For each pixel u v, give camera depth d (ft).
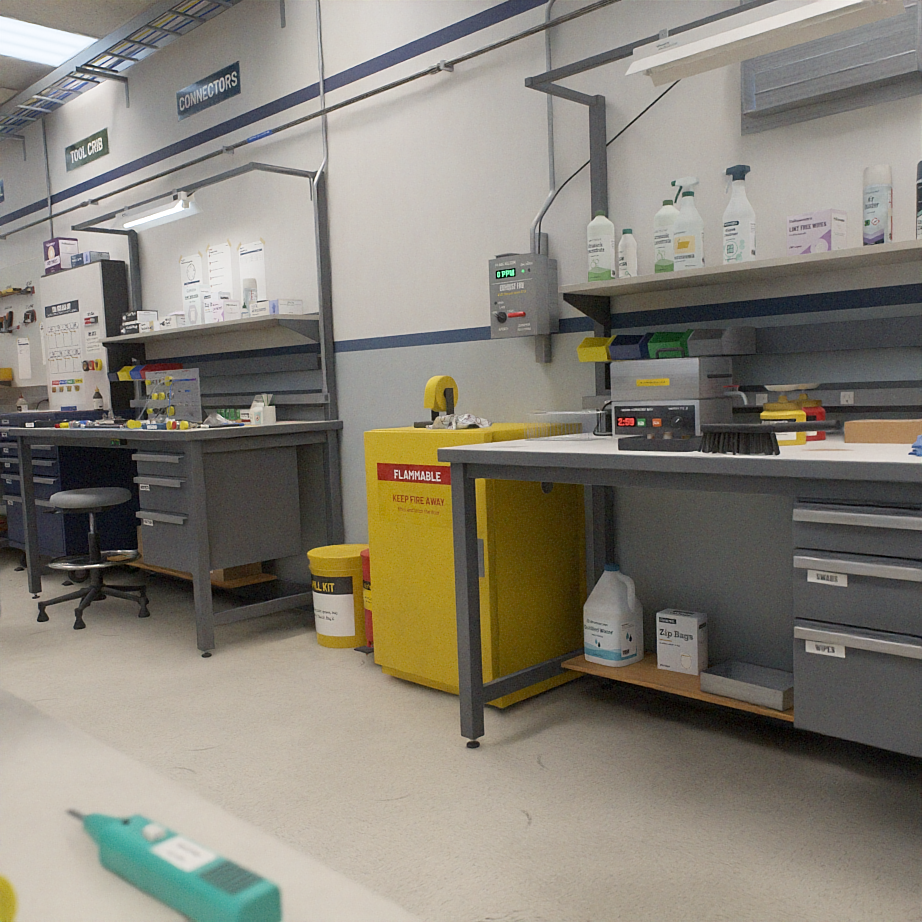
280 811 7.566
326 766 8.434
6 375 21.740
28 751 2.561
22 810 2.193
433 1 11.410
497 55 10.771
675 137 9.252
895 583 5.839
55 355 18.957
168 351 16.803
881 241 7.379
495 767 8.268
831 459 5.955
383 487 10.409
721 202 8.967
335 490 13.430
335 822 7.335
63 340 18.617
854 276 8.147
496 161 10.925
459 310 11.567
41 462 17.142
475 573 8.602
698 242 8.546
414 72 11.751
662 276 8.448
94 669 11.751
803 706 6.343
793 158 8.435
